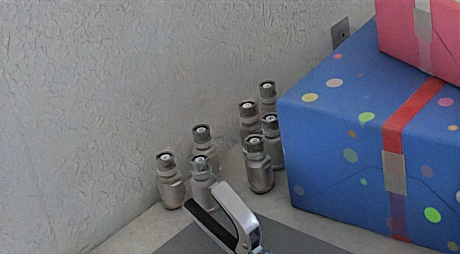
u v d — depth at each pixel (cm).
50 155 72.0
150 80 77.2
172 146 80.8
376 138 66.8
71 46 70.9
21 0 66.9
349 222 72.4
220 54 82.2
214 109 83.4
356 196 70.5
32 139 70.5
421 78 70.2
